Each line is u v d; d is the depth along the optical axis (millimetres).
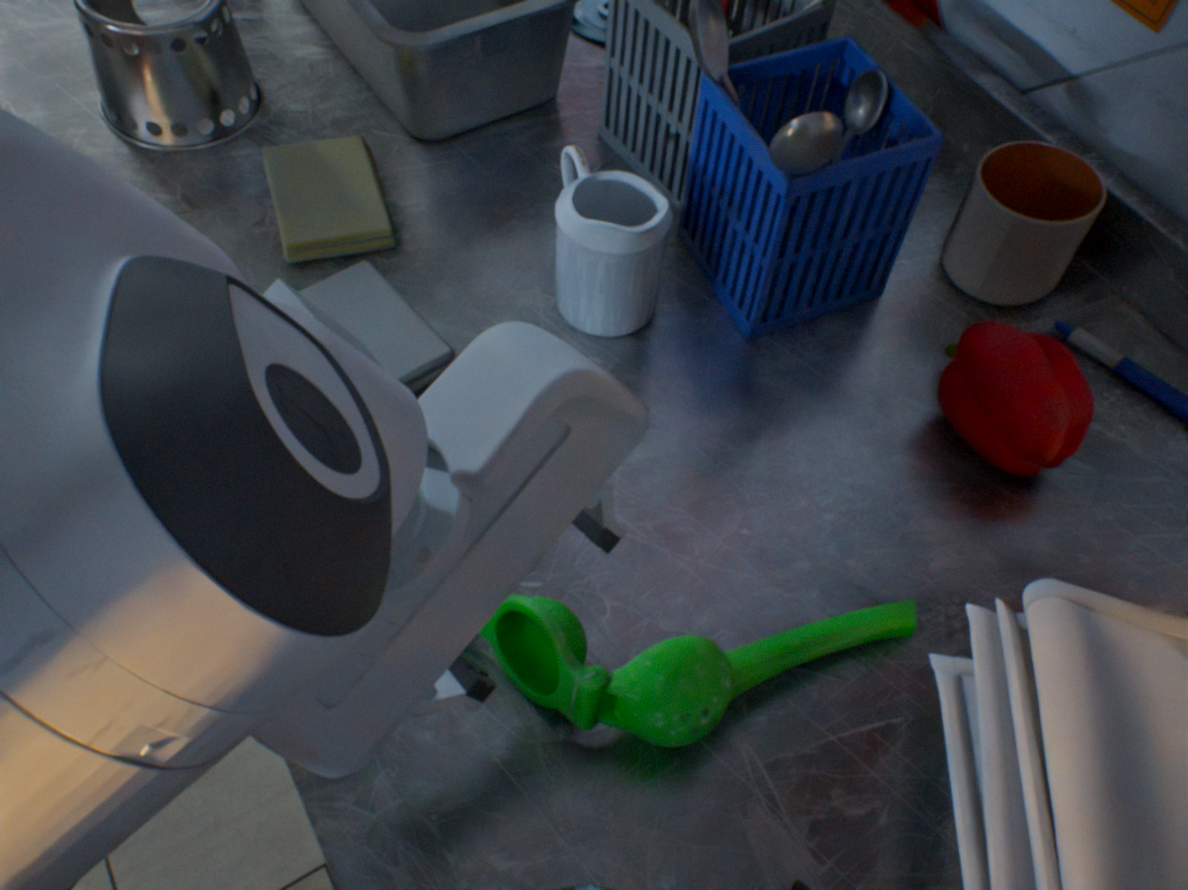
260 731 420
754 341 743
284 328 292
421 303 744
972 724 545
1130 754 506
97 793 246
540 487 445
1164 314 763
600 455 456
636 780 562
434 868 532
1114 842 467
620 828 548
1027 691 547
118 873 1361
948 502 676
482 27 760
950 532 663
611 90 831
